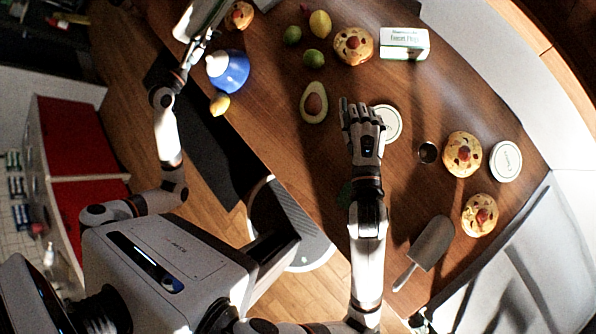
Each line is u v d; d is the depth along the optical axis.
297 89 0.634
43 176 1.188
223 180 1.642
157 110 0.596
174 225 0.501
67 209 1.246
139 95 1.941
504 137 0.466
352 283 0.484
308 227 1.197
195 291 0.331
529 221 0.440
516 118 0.451
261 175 1.551
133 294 0.282
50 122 1.451
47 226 1.199
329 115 0.610
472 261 0.500
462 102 0.501
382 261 0.449
